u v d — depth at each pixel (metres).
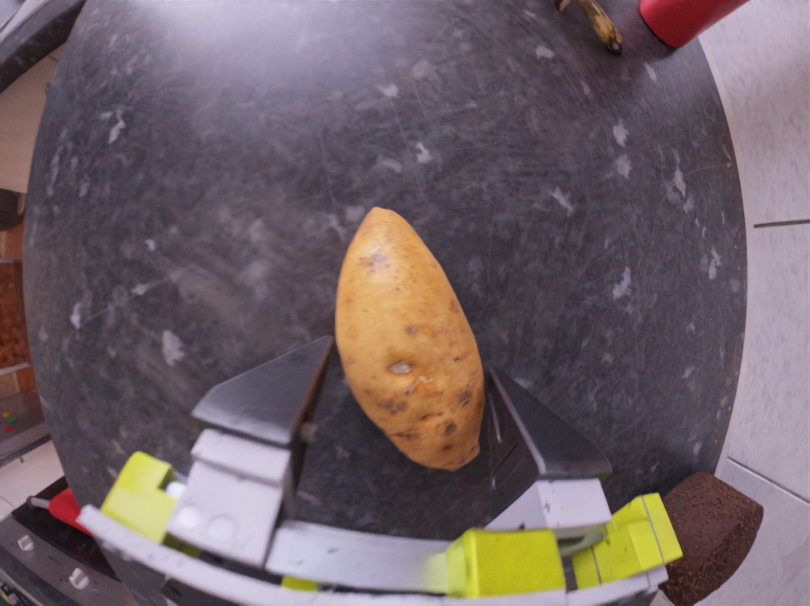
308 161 0.142
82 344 0.138
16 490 0.358
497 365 0.154
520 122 0.147
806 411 0.100
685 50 0.150
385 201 0.145
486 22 0.141
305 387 0.087
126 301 0.139
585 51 0.146
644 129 0.152
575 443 0.084
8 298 0.659
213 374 0.145
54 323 0.135
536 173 0.149
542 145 0.148
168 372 0.143
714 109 0.155
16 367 0.654
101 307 0.138
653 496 0.068
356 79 0.140
